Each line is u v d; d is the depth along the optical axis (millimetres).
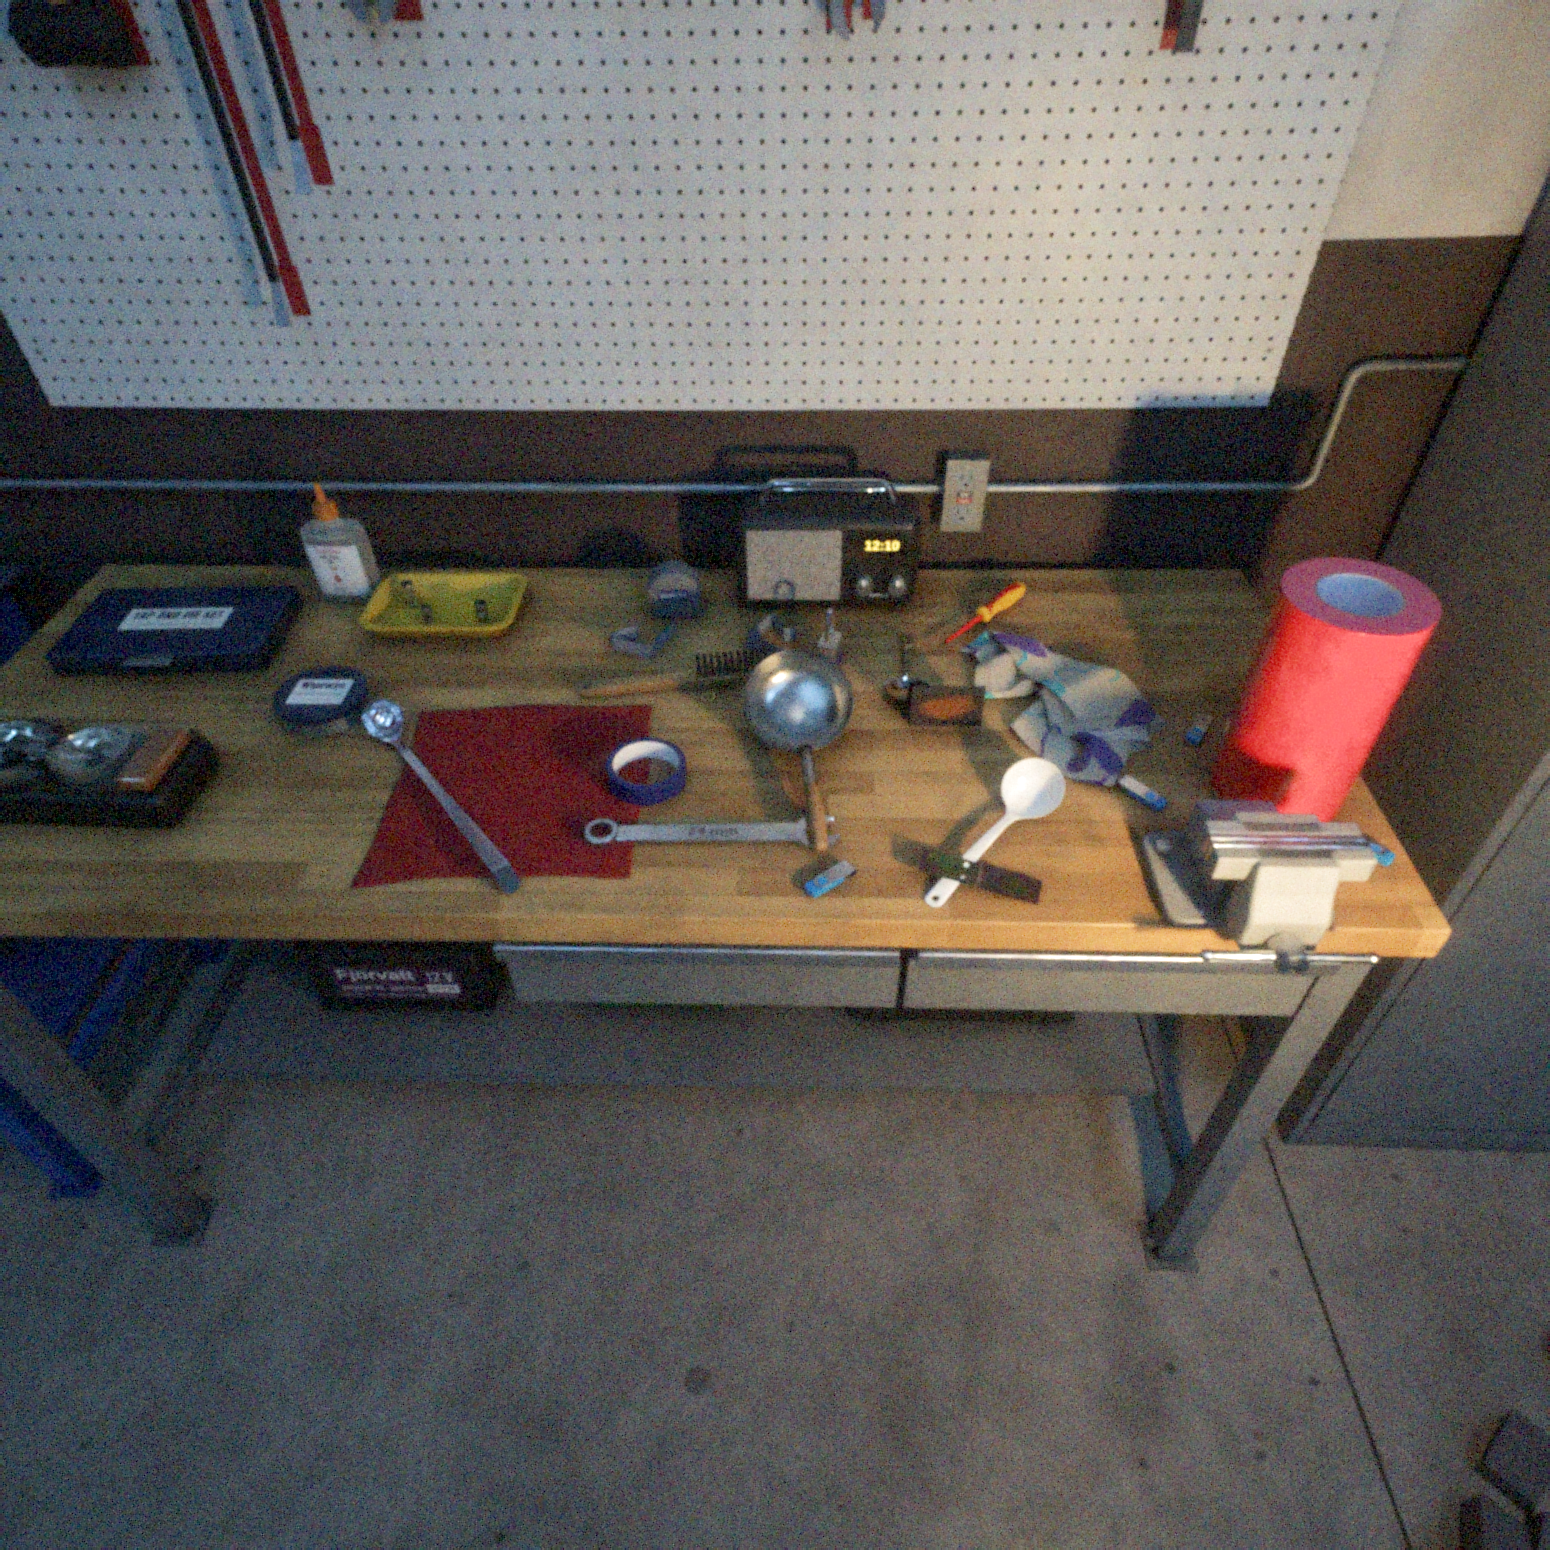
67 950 1912
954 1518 1421
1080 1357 1566
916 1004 1189
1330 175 1206
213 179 1247
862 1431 1498
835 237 1264
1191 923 1025
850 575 1418
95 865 1124
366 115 1195
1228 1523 1415
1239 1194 1748
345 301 1336
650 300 1321
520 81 1167
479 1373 1563
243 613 1430
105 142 1225
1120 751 1212
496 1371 1564
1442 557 1376
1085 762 1195
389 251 1293
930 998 1180
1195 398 1386
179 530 1596
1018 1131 1837
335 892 1088
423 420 1459
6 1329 1627
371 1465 1479
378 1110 1888
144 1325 1625
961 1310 1617
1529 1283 1641
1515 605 1235
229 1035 1768
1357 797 1171
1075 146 1192
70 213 1279
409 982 1745
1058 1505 1431
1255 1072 1302
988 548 1569
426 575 1505
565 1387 1546
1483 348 1304
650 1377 1554
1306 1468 1460
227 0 1129
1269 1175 1772
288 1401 1541
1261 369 1358
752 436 1459
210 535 1600
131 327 1370
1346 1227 1706
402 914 1065
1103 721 1254
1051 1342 1581
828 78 1155
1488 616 1283
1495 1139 1772
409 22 1135
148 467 1525
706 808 1174
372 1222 1736
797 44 1135
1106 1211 1729
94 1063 1975
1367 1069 1640
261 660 1375
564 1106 1887
